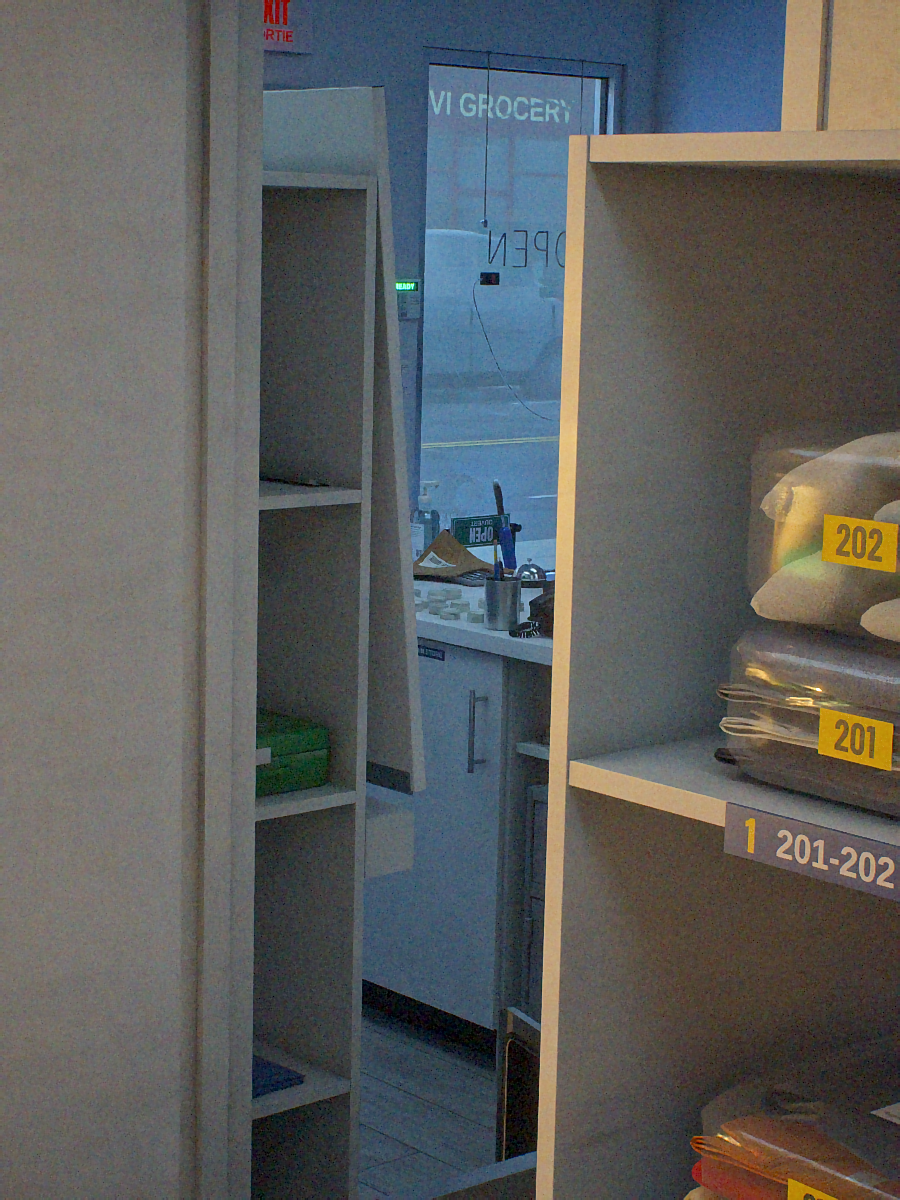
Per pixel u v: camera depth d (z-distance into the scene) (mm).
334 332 3206
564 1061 1697
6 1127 2689
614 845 1702
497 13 7886
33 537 2605
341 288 3187
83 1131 2757
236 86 2742
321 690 3298
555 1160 1705
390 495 3247
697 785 1591
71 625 2652
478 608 4973
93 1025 2745
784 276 1741
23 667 2620
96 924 2729
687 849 1756
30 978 2681
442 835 4844
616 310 1629
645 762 1656
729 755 1602
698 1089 1802
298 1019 3406
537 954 4694
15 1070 2686
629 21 8299
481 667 4708
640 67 8366
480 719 4724
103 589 2672
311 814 3340
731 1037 1820
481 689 4713
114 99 2595
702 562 1724
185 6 2636
